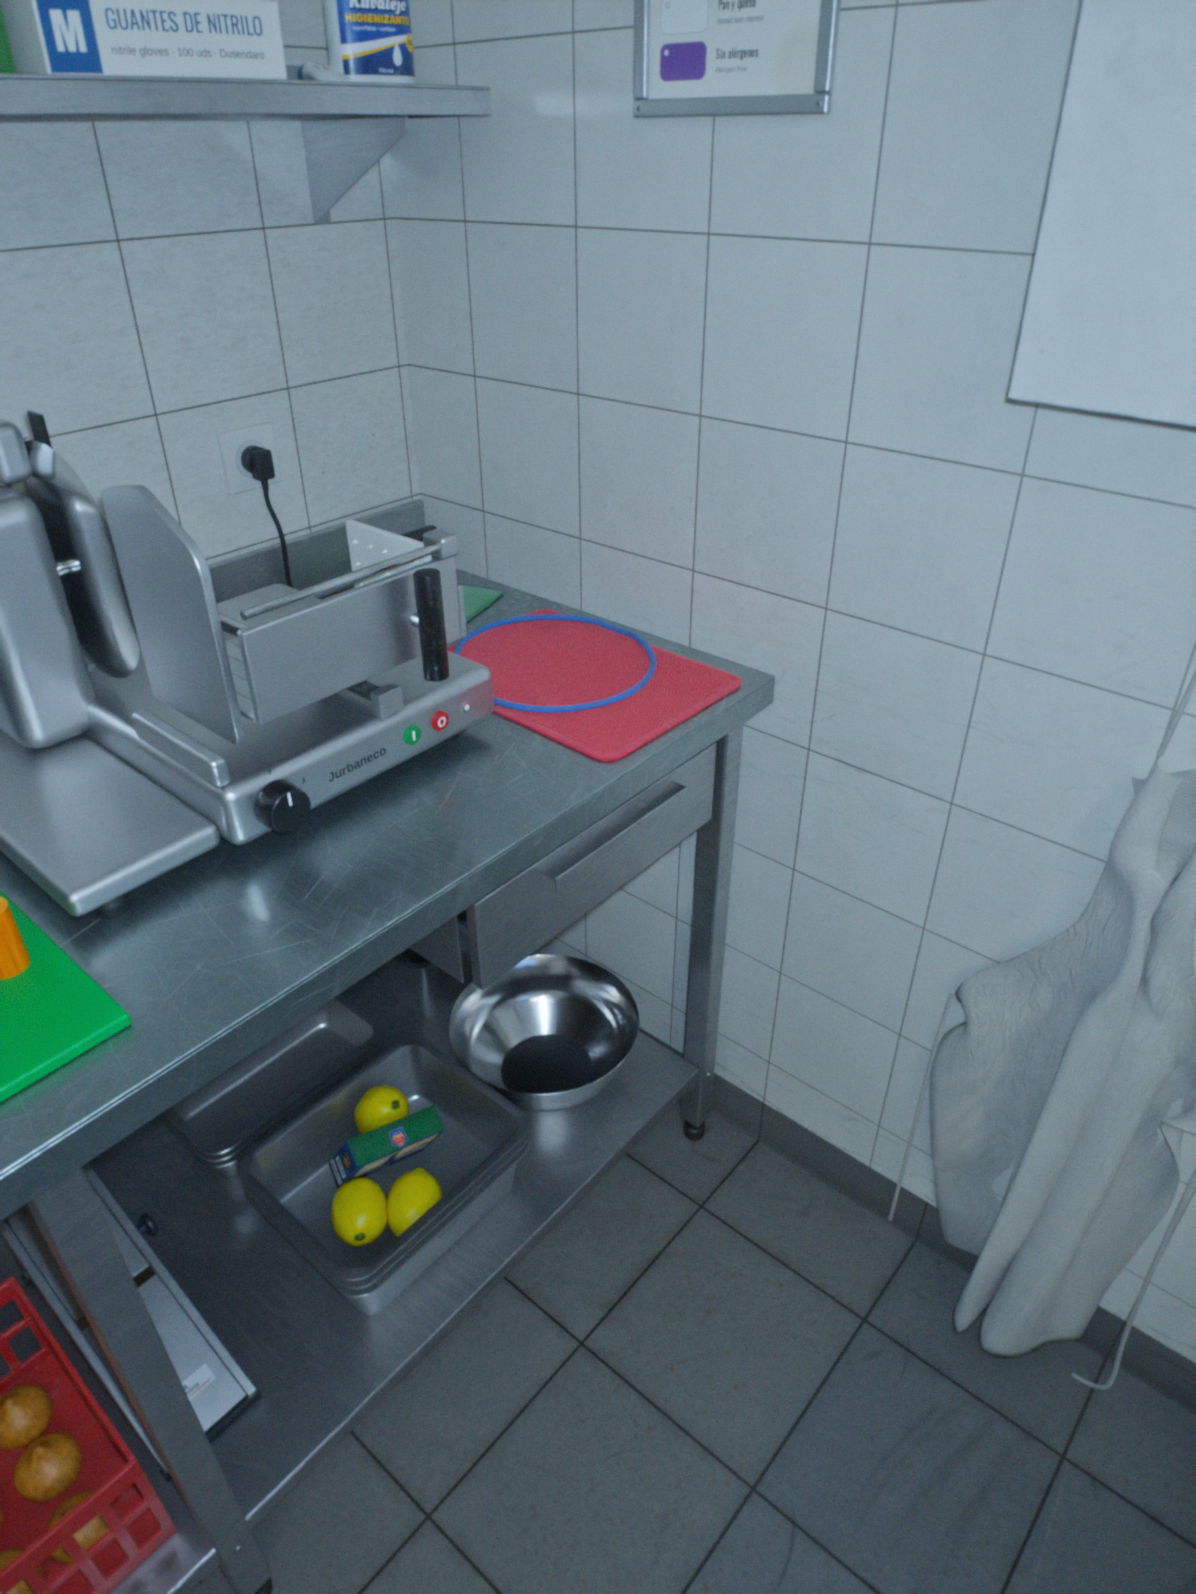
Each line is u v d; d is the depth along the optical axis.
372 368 1.492
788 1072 1.641
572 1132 1.548
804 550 1.218
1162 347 0.762
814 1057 1.584
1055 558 1.026
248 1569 1.135
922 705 1.199
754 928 1.552
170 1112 1.467
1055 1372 1.423
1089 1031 1.124
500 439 1.475
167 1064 0.760
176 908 0.915
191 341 1.273
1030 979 1.240
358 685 1.055
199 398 1.308
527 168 1.248
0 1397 1.164
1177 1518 1.262
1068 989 1.208
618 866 1.234
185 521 1.353
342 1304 1.317
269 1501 1.128
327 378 1.441
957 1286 1.536
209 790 0.939
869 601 1.189
